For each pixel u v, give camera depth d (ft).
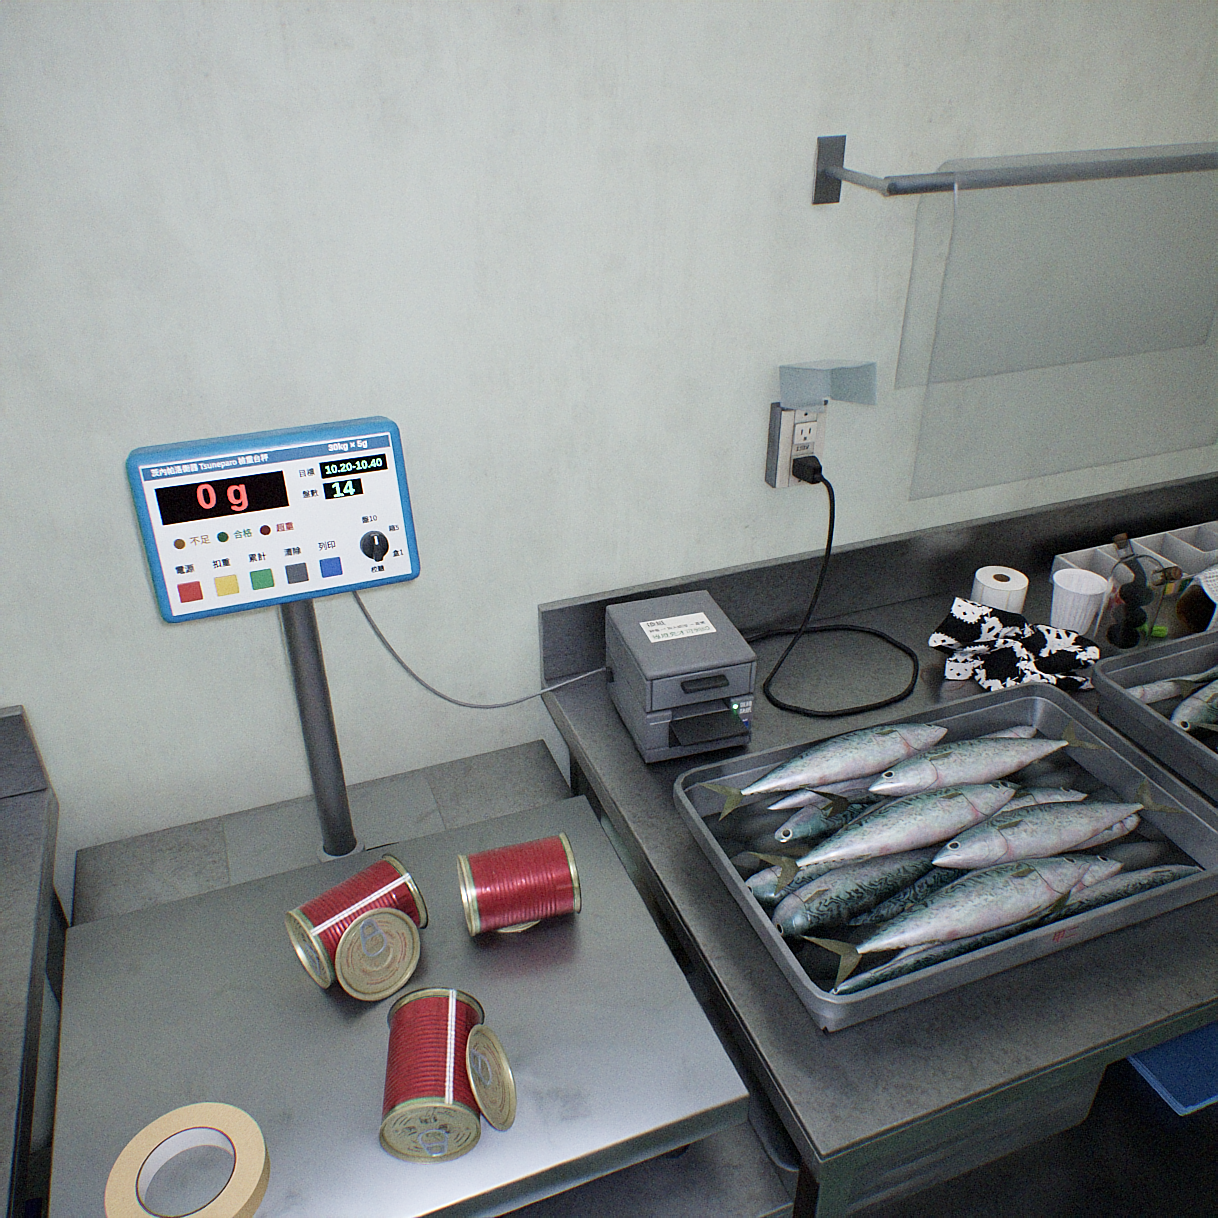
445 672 4.943
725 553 5.207
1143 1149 5.291
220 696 4.576
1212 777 4.271
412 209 3.896
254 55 3.483
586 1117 3.139
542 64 3.818
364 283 3.961
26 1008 3.472
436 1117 2.929
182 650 4.408
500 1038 3.372
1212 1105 5.495
